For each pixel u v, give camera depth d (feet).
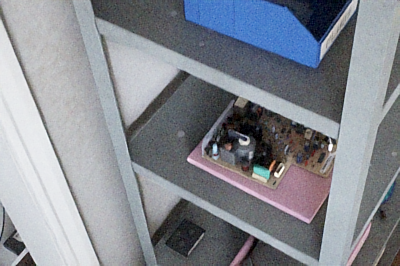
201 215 5.247
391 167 3.835
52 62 3.280
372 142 2.669
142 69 4.042
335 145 3.881
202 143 3.838
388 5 2.036
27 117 3.212
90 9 3.040
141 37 2.983
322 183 3.752
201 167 3.906
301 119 2.715
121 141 3.838
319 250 3.536
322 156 3.836
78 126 3.709
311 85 2.735
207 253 5.035
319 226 3.627
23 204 3.801
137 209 4.440
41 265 4.625
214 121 4.137
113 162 4.215
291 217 3.673
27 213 3.886
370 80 2.307
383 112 2.672
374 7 2.073
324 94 2.700
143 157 3.999
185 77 4.576
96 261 4.461
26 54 3.094
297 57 2.802
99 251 4.564
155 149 4.031
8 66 2.944
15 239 5.639
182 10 3.076
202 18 2.963
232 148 3.789
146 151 4.026
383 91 2.421
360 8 2.108
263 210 3.713
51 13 3.123
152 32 2.997
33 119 3.250
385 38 2.135
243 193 3.792
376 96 2.350
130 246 4.962
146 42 2.985
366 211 3.665
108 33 3.120
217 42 2.929
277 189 3.748
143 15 3.073
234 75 2.799
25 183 3.507
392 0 2.014
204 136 4.068
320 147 3.894
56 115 3.491
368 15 2.109
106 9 3.116
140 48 3.049
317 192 3.717
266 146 3.819
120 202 4.526
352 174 2.753
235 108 4.066
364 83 2.335
